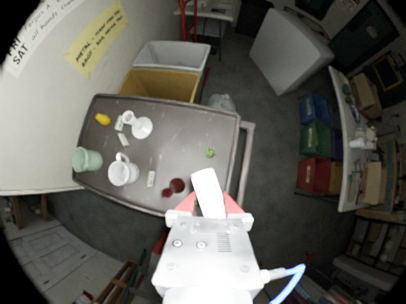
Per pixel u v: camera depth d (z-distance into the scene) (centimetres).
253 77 160.2
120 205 118.1
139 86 83.2
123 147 46.2
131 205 40.6
